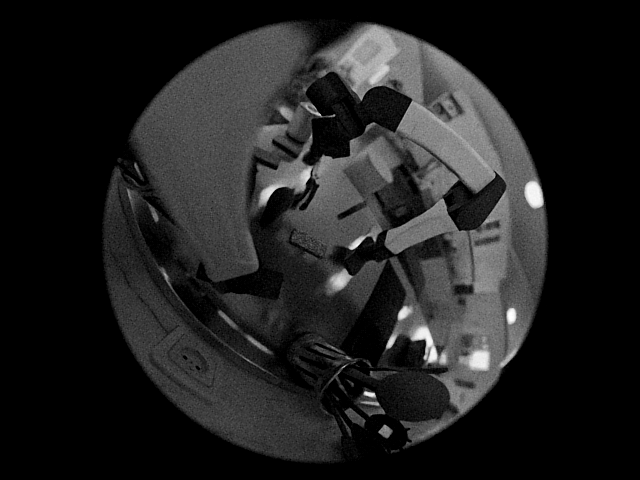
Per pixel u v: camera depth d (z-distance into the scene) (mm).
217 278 114
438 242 1981
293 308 313
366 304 464
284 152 402
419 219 270
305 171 437
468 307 2518
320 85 123
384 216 2448
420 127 120
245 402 75
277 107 432
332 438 69
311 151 448
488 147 896
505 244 1329
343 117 158
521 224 761
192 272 198
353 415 163
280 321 285
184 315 115
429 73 999
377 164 1172
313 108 362
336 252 434
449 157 129
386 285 556
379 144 1712
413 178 1677
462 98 715
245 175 51
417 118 111
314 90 131
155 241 126
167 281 112
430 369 113
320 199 446
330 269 406
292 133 414
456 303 2964
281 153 394
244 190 58
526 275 671
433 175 1883
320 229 418
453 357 1810
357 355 381
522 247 796
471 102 658
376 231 603
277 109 423
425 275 2674
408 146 1645
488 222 1319
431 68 806
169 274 126
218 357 109
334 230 451
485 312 1939
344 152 284
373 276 520
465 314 2450
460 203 167
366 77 1278
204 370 75
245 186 56
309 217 404
